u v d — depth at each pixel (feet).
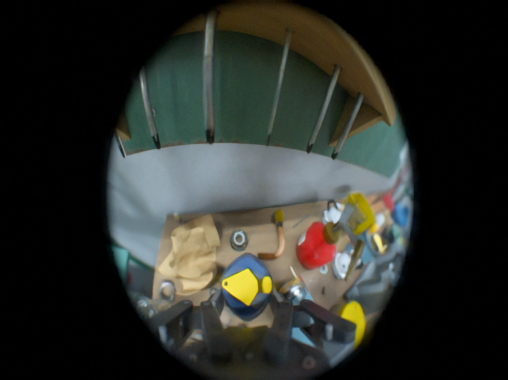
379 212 1.410
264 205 0.937
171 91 0.216
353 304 0.392
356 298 0.496
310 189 0.957
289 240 0.788
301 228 0.873
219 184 0.663
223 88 0.272
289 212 0.951
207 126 0.226
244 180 0.696
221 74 0.242
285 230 0.834
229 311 0.445
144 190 0.492
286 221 0.887
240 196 0.787
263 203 0.914
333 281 0.626
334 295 0.560
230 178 0.656
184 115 0.283
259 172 0.683
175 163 0.477
